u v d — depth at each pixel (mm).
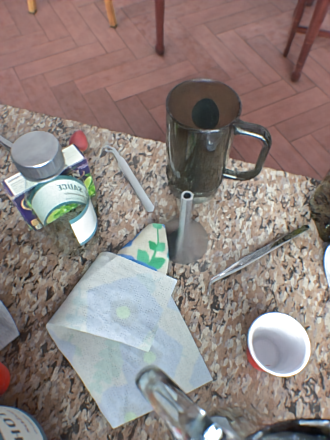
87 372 325
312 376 340
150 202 432
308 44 1681
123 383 325
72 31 2070
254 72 1910
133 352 346
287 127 1716
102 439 313
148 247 387
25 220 395
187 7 2202
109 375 326
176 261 392
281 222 422
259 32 2085
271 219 424
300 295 379
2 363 330
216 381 337
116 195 438
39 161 272
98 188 443
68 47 1997
